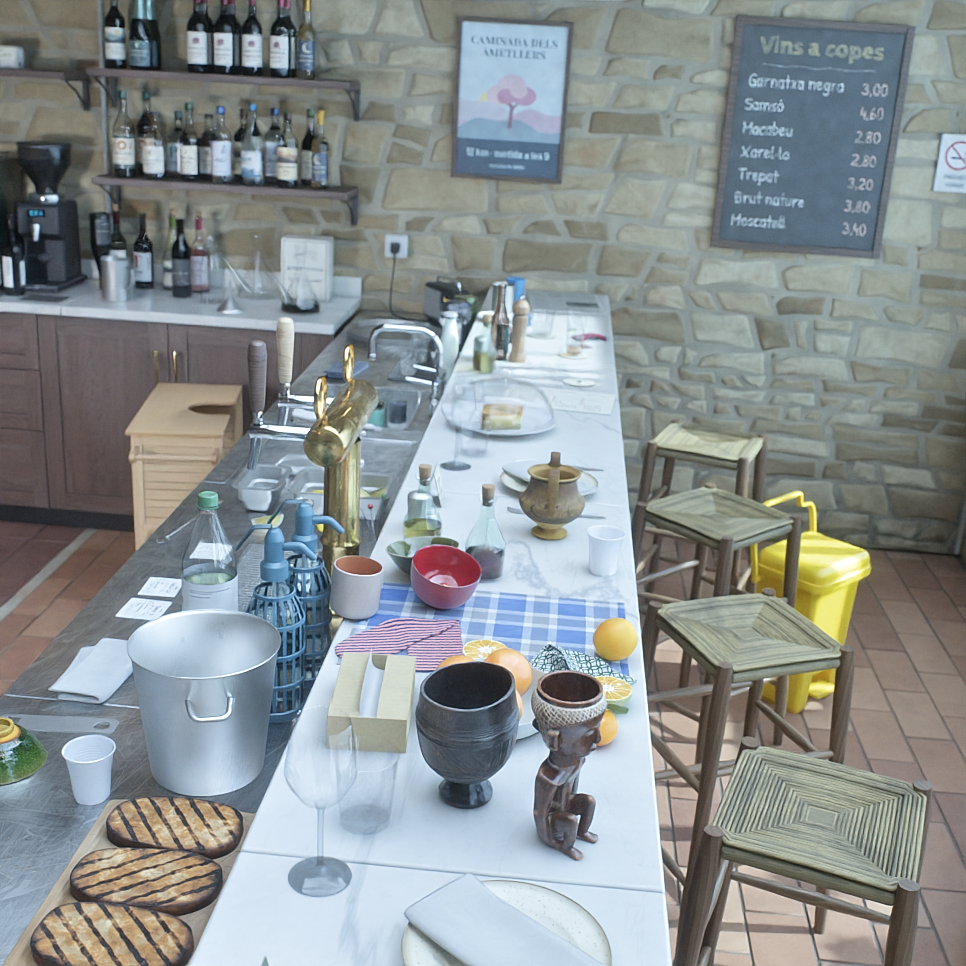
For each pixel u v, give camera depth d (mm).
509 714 1391
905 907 1788
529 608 1988
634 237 4745
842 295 4760
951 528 5033
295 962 1182
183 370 4476
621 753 1582
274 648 1707
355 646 1817
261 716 1663
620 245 4766
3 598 4165
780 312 4797
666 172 4649
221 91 4687
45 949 1305
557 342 3929
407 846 1369
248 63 4437
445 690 1473
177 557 2428
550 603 2011
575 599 2032
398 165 4732
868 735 3619
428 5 4521
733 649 2548
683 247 4746
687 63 4524
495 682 1463
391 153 4713
